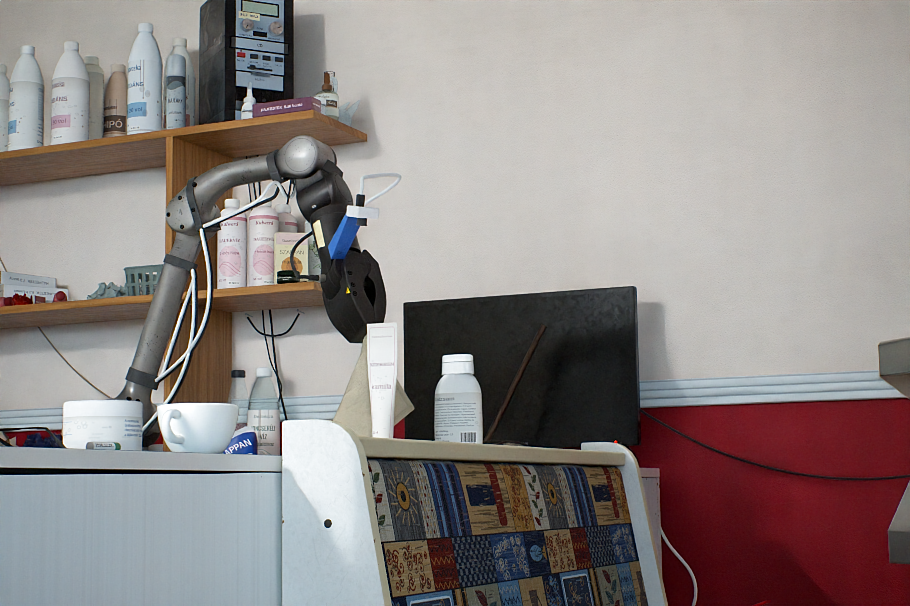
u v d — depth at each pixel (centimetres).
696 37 318.2
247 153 356.5
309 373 348.1
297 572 168.2
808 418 299.6
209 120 343.0
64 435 175.3
